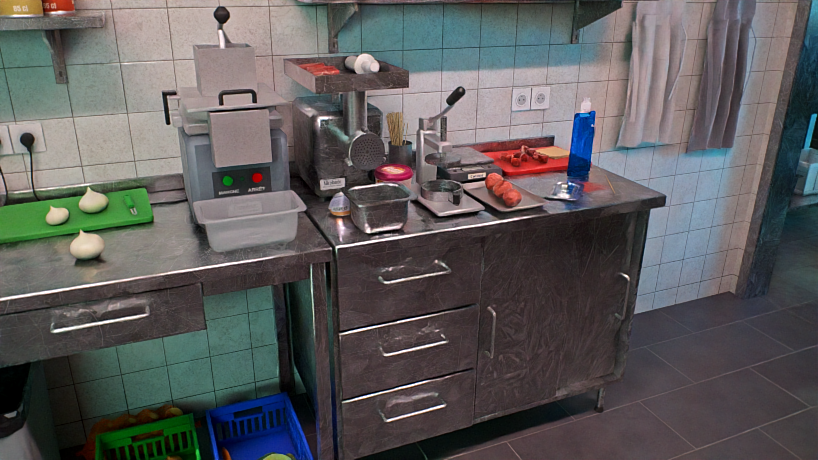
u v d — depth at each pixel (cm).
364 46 214.1
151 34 187.6
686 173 294.3
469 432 232.5
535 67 242.9
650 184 287.7
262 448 221.8
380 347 185.0
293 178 215.9
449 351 195.8
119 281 144.8
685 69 272.4
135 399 226.0
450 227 176.3
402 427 199.1
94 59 184.0
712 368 271.1
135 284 146.5
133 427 207.3
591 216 194.0
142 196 191.3
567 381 230.0
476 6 224.8
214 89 164.6
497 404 215.2
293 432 218.2
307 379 224.1
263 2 196.8
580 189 206.0
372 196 179.4
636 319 309.1
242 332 233.4
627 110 263.2
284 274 163.0
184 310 154.2
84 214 177.8
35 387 176.9
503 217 183.8
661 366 272.3
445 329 192.2
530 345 211.6
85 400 218.8
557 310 210.8
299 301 217.7
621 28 252.1
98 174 195.3
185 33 191.2
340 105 193.2
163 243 164.2
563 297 209.9
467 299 191.4
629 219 214.0
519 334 207.9
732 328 301.8
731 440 229.1
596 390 256.4
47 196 189.6
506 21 231.4
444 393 201.0
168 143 200.3
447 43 225.4
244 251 160.1
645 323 305.6
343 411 187.9
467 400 206.0
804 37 279.8
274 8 198.6
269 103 157.7
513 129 248.8
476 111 239.5
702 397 252.4
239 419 221.5
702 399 251.2
